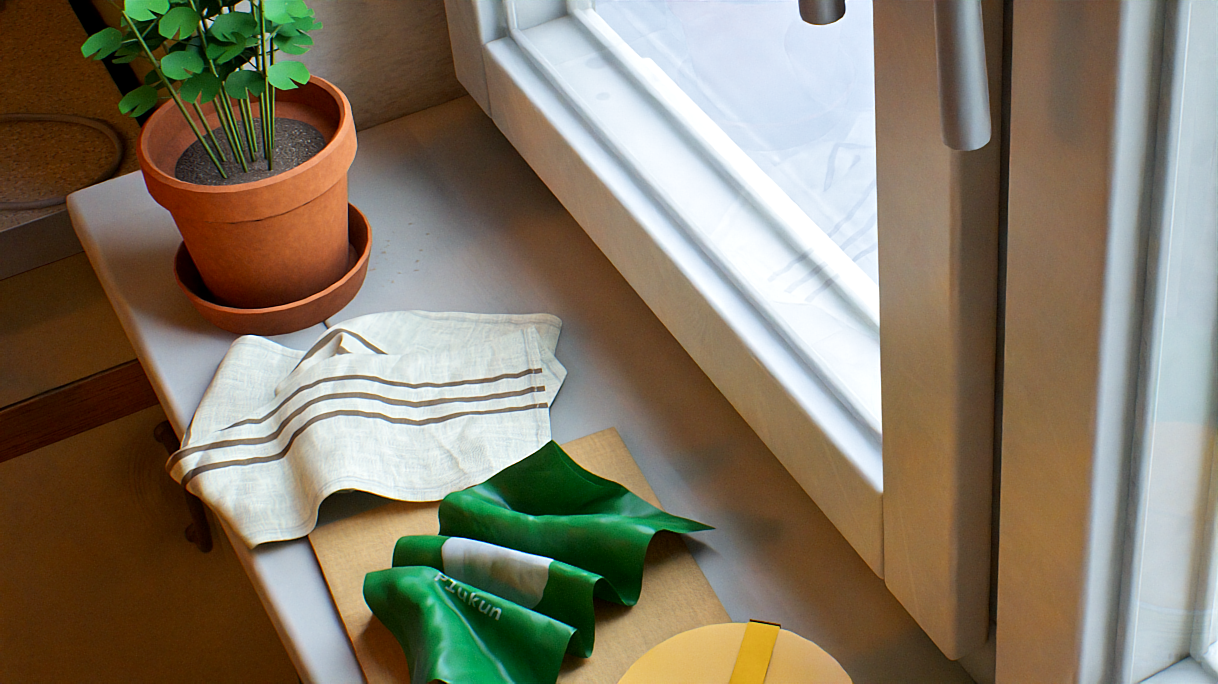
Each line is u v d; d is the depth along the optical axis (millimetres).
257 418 1102
